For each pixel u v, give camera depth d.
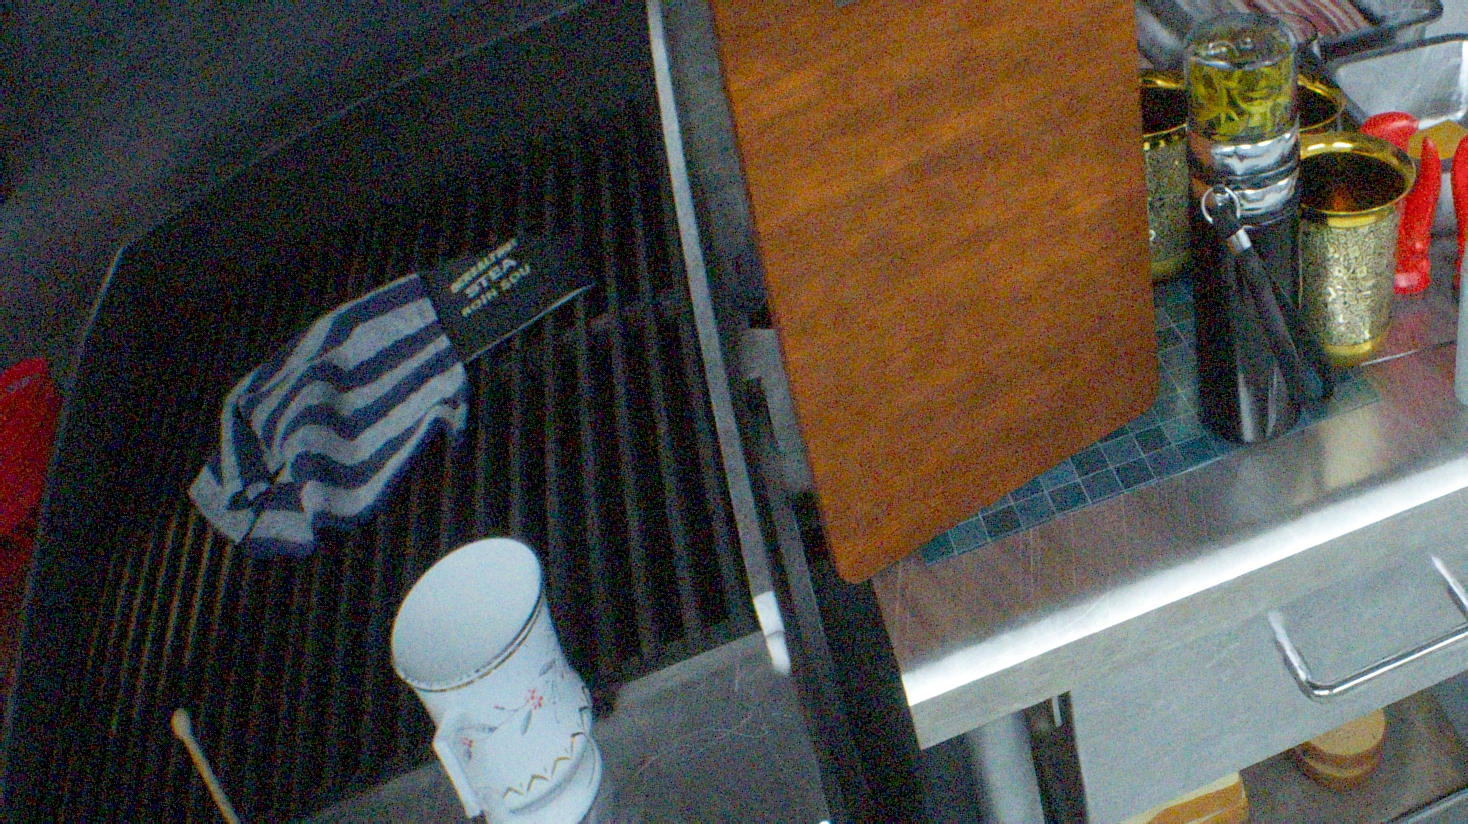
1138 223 0.795
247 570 0.717
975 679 0.747
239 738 0.640
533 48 1.040
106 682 0.652
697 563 0.807
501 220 0.987
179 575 0.716
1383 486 0.826
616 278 0.907
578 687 0.603
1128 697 0.826
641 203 0.976
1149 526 0.803
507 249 0.908
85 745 0.627
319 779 0.635
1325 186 0.884
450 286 0.892
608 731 0.645
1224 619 0.810
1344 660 0.897
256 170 0.942
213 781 0.524
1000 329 0.763
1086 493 0.822
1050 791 1.099
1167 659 0.824
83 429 0.772
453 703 0.531
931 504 0.785
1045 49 0.697
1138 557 0.786
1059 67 0.709
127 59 0.865
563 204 1.128
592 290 0.981
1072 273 0.779
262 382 0.816
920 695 0.738
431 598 0.569
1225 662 0.848
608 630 0.678
